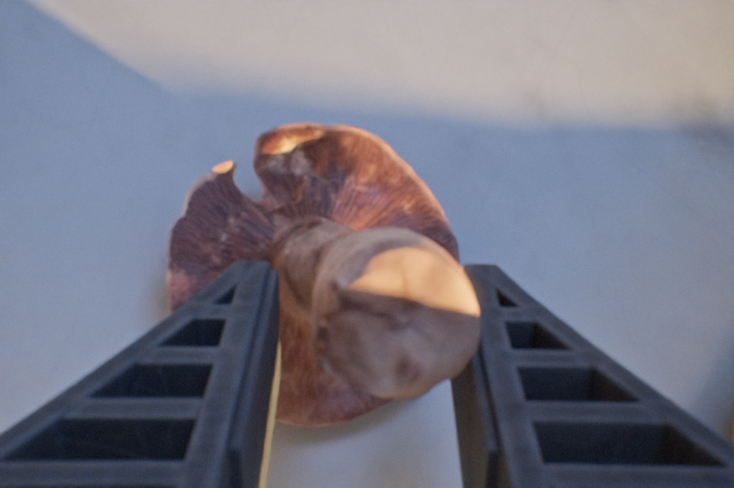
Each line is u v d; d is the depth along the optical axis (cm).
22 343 14.7
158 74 16.1
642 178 17.0
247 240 14.6
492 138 16.8
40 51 15.9
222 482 9.2
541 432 10.0
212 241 14.6
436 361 10.7
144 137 15.8
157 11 16.4
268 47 16.6
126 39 16.2
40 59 15.9
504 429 9.7
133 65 16.1
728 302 16.6
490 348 11.2
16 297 14.9
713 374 16.3
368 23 17.0
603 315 16.2
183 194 15.7
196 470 9.0
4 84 15.7
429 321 10.4
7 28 15.9
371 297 10.0
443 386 15.5
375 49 16.9
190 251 14.5
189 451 9.3
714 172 17.2
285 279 13.7
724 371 16.3
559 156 16.9
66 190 15.4
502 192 16.5
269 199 15.3
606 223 16.7
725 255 16.9
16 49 15.9
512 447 9.4
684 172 17.2
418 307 10.3
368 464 15.0
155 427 9.9
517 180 16.6
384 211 15.0
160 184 15.7
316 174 15.2
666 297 16.5
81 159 15.6
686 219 16.9
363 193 15.0
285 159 15.2
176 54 16.3
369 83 16.7
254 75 16.4
